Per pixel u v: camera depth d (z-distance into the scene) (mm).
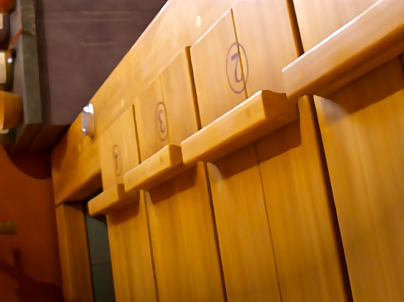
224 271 735
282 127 618
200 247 799
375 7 435
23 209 1798
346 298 519
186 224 843
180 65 862
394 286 461
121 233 1124
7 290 1701
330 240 540
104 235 1702
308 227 572
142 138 1012
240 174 700
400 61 465
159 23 981
